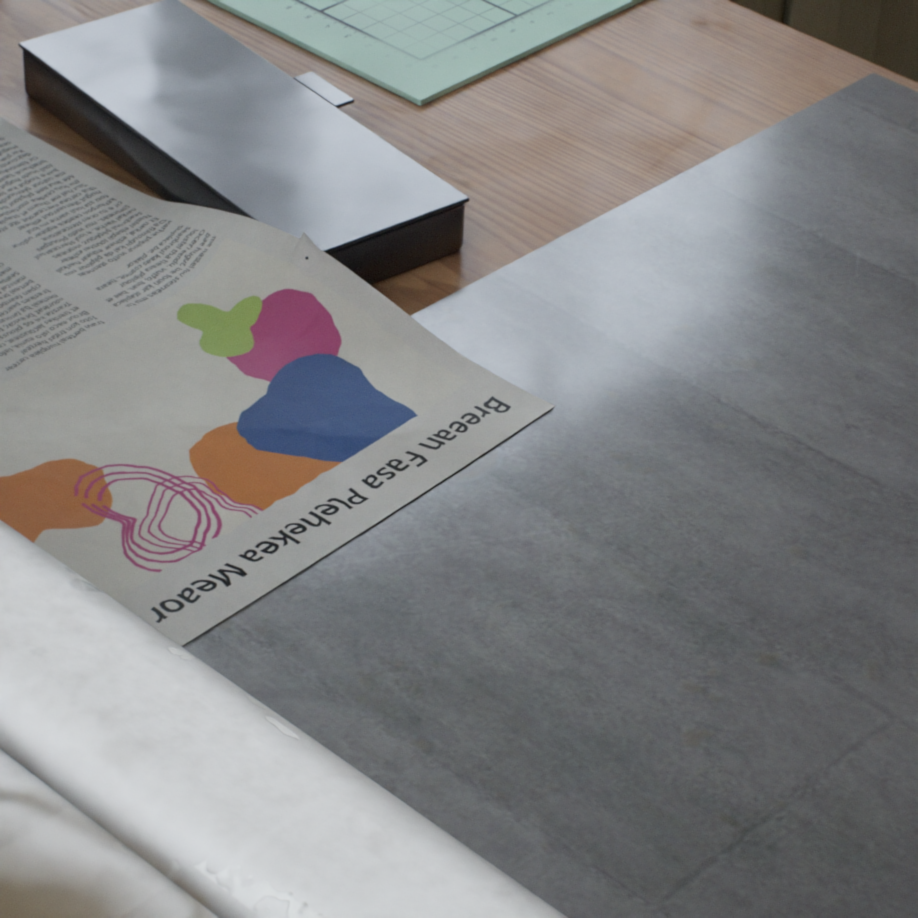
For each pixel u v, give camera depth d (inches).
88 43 35.82
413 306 32.34
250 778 10.91
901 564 28.55
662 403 30.79
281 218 32.41
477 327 31.91
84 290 32.30
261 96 34.84
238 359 31.21
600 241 33.59
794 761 25.99
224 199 32.80
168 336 31.57
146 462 29.44
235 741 11.08
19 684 11.36
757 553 28.60
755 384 31.17
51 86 35.41
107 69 35.26
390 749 25.90
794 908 24.41
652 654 27.19
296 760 11.02
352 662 26.91
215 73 35.29
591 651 27.19
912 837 25.21
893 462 30.03
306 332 31.45
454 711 26.38
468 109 36.33
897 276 33.20
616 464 29.80
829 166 35.33
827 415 30.72
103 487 29.04
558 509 29.09
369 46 37.49
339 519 28.75
